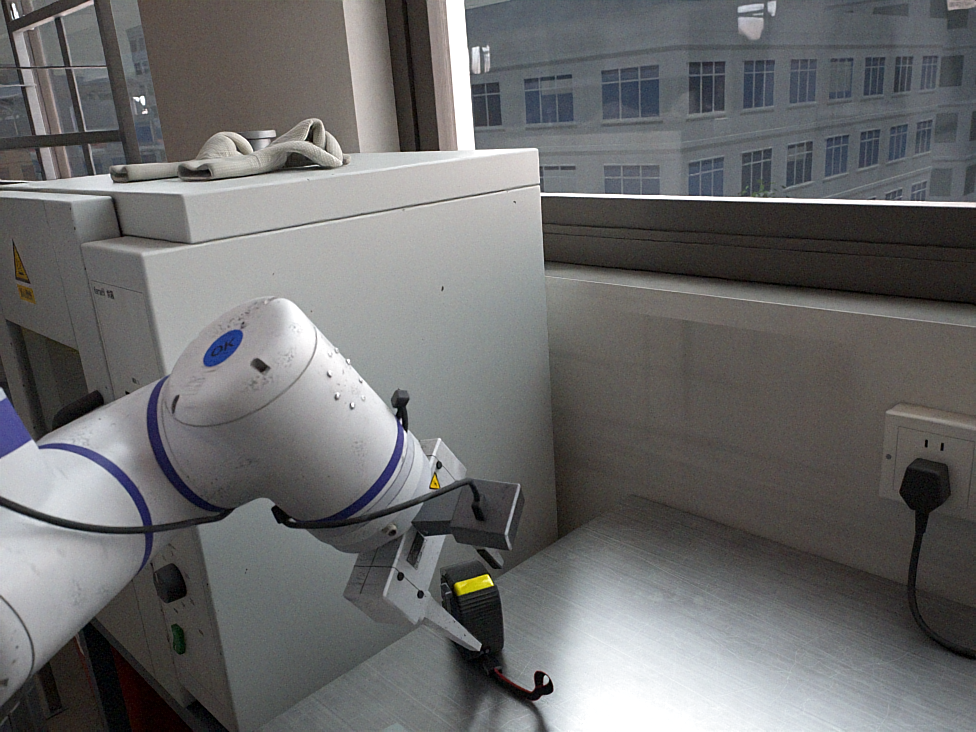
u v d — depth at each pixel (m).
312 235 0.715
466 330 0.869
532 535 1.010
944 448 0.691
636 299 0.923
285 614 0.762
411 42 1.191
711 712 0.622
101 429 0.499
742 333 0.839
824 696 0.629
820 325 0.777
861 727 0.596
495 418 0.925
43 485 0.426
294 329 0.476
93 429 0.498
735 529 0.879
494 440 0.930
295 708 0.659
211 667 0.749
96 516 0.442
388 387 0.805
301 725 0.640
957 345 0.695
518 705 0.644
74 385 1.005
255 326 0.487
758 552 0.832
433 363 0.843
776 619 0.725
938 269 0.759
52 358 1.026
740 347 0.845
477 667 0.692
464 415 0.888
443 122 1.207
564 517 1.107
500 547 0.556
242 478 0.496
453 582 0.692
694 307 0.872
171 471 0.495
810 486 0.830
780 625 0.716
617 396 0.982
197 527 0.683
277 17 1.273
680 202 0.943
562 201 1.068
